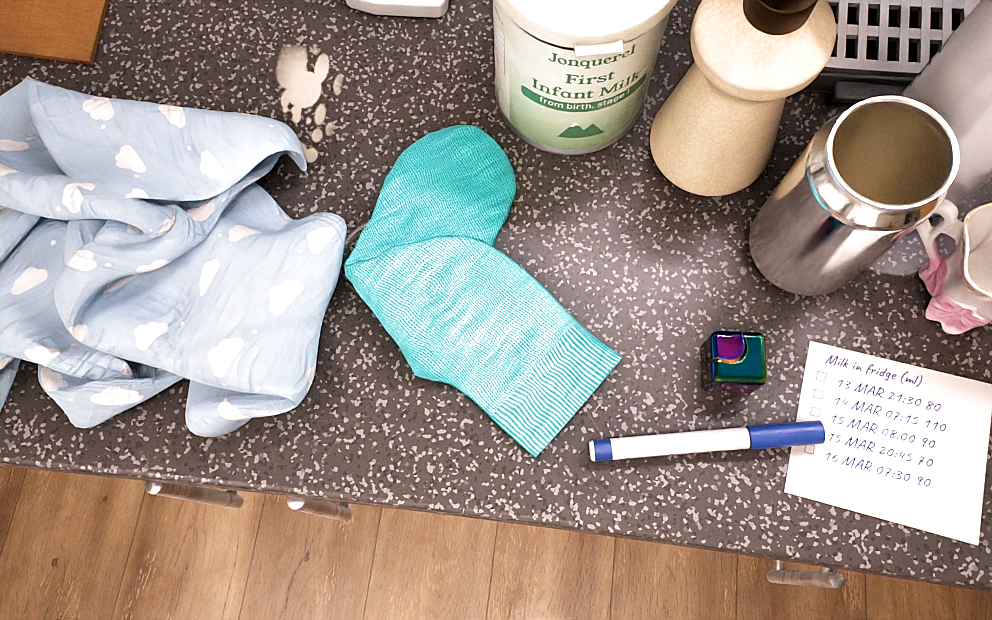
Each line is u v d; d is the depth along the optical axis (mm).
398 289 477
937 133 409
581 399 480
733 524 468
